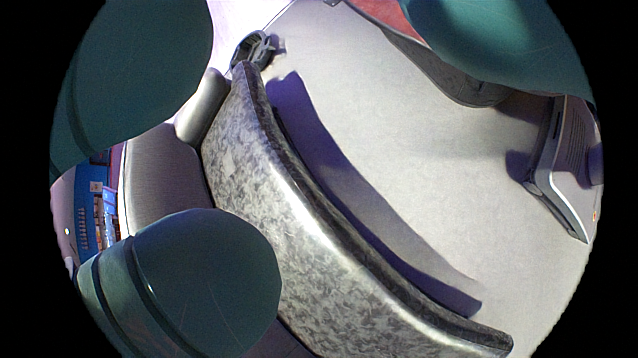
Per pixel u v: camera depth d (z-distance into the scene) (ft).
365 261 1.800
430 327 1.350
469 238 2.366
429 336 1.305
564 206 1.084
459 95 2.244
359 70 3.394
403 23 1.367
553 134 1.278
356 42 3.451
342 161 3.455
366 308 1.652
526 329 1.279
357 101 3.384
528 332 1.192
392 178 3.024
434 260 2.591
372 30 3.295
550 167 1.214
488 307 1.976
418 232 2.762
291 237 2.143
